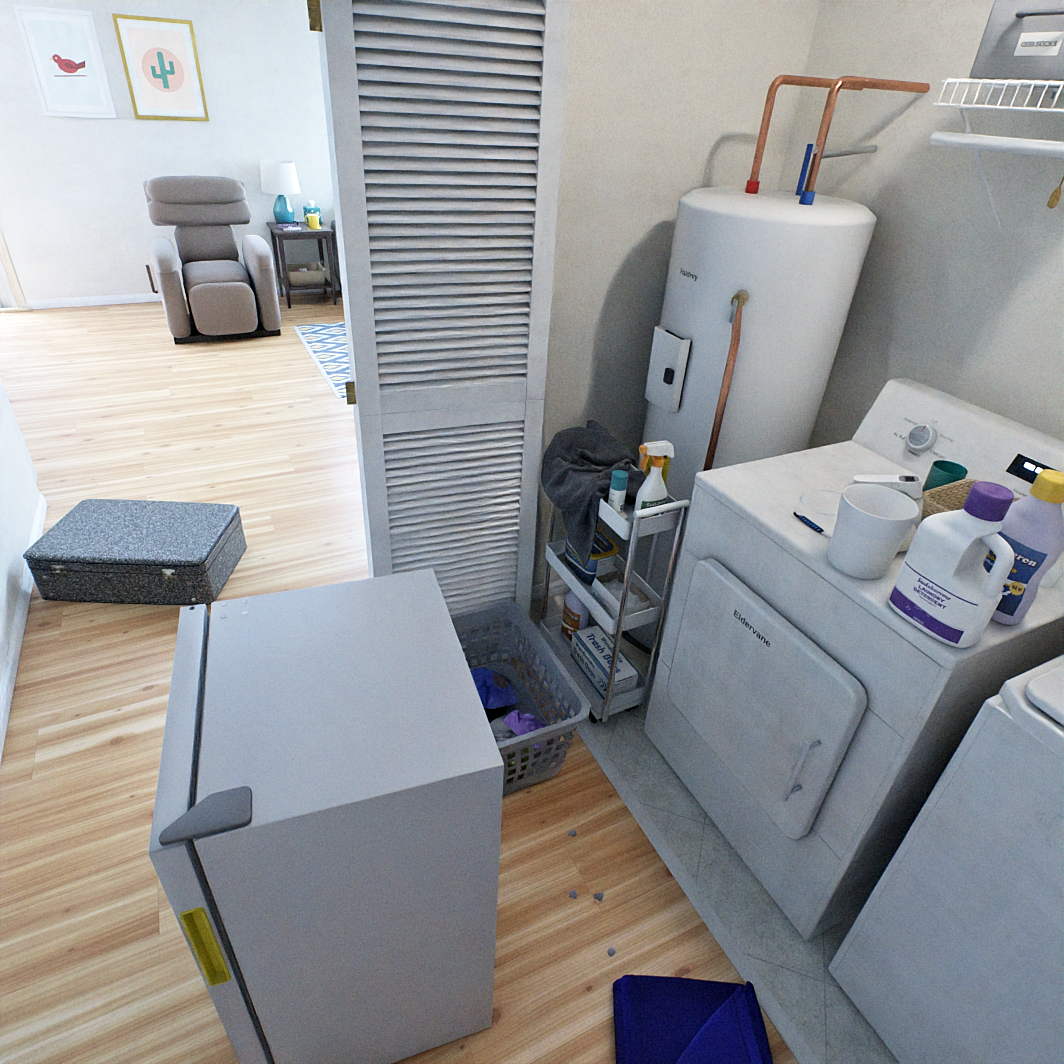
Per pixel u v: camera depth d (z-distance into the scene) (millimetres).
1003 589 1156
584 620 2214
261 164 5316
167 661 2246
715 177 2036
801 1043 1427
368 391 1659
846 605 1279
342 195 1418
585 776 1958
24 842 1703
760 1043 1339
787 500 1507
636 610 1897
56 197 5014
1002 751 1060
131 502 2675
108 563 2366
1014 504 1128
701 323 1780
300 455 3506
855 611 1262
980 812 1115
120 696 2111
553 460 1947
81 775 1871
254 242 4802
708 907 1657
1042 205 1519
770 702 1467
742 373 1782
